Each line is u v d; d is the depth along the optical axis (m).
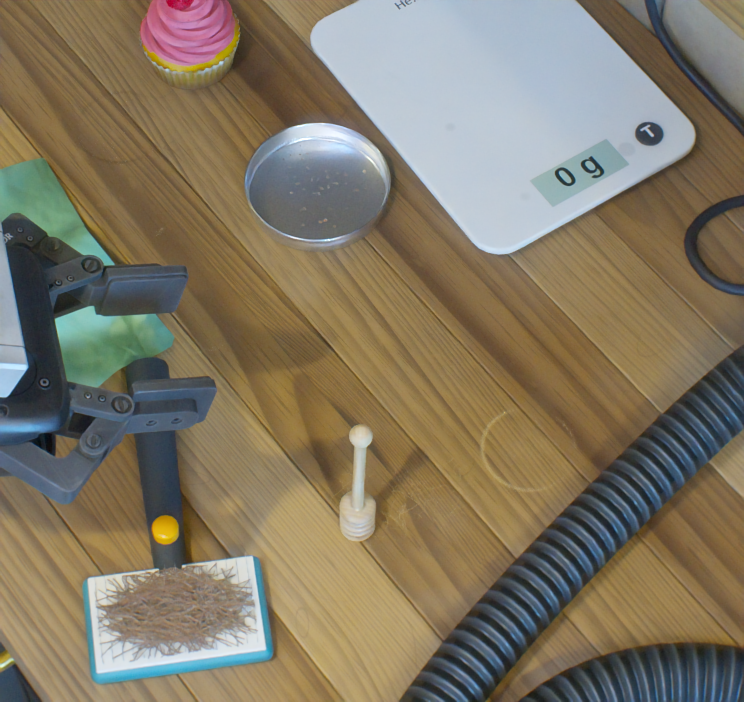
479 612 1.067
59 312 0.943
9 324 0.845
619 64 1.308
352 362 1.200
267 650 1.079
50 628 1.103
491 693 1.077
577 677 1.044
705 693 1.041
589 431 1.170
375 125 1.304
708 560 1.120
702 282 1.229
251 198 1.271
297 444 1.168
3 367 0.832
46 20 1.364
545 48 1.317
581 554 1.085
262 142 1.298
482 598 1.078
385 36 1.325
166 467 1.137
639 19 1.360
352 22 1.332
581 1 1.364
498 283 1.231
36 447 0.879
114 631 1.083
